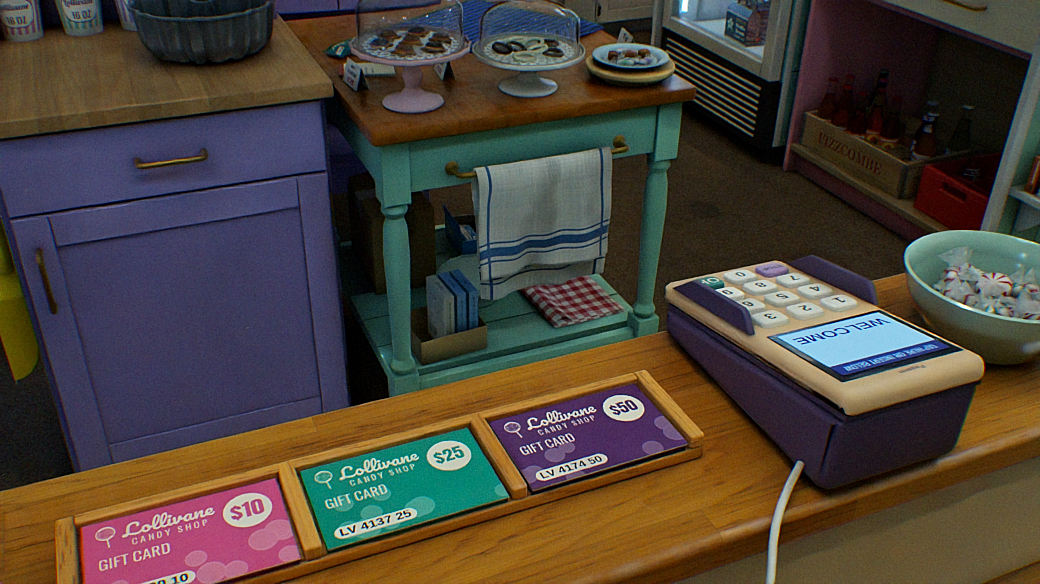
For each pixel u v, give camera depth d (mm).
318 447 499
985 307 564
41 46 1853
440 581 425
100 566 412
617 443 487
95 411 1852
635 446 485
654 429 497
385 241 1776
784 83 3236
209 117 1673
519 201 1766
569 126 1803
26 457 2050
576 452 480
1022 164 2426
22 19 1855
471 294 1992
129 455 1929
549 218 1811
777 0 3089
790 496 475
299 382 2014
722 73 3449
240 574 410
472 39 2058
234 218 1781
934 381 455
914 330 493
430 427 490
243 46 1756
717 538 451
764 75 3224
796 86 3227
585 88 1827
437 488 457
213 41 1719
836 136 3138
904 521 528
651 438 491
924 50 3356
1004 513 570
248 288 1862
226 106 1662
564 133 1806
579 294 2246
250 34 1765
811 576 517
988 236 618
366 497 451
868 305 529
